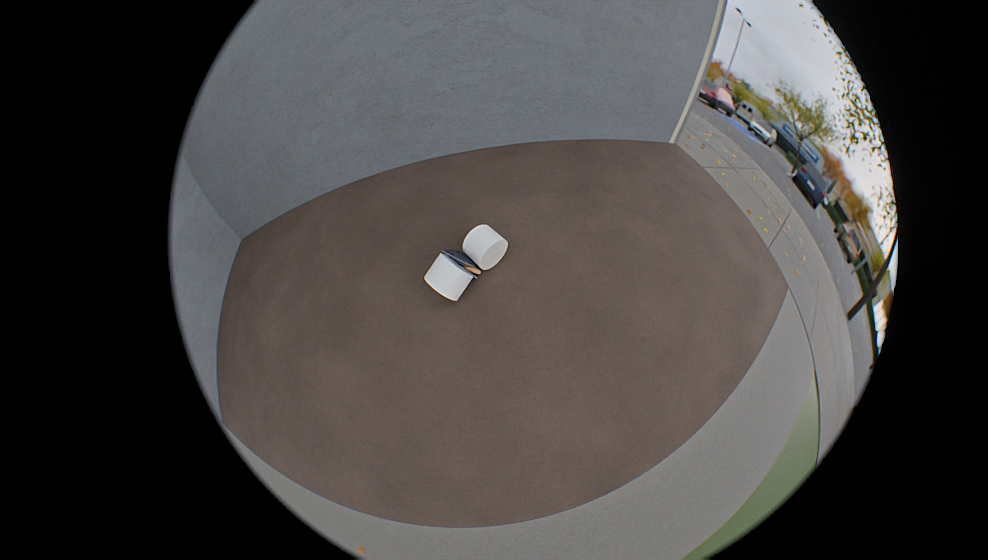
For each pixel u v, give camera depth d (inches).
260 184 21.18
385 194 37.67
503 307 26.49
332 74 18.71
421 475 11.13
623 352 23.43
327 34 11.37
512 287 28.29
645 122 55.60
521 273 29.68
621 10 24.97
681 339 24.14
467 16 22.29
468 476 12.44
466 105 38.34
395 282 26.77
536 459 14.83
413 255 29.82
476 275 28.91
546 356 23.03
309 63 13.30
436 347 22.30
